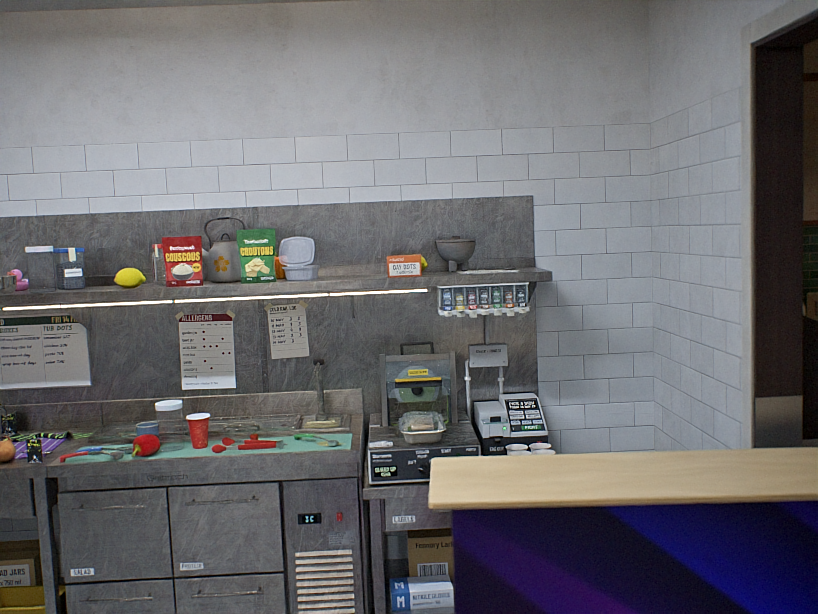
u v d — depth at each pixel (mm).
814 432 2592
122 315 3175
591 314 3242
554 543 1885
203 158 3135
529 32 3132
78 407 3184
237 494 2719
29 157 3113
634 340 3258
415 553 3000
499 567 1896
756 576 1871
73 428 3182
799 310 2337
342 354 3218
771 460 2082
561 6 3127
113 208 3141
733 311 2490
